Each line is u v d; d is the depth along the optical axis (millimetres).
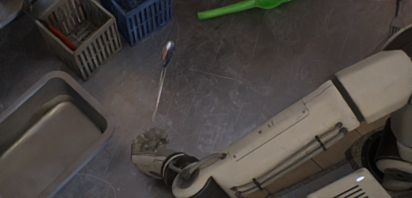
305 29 1216
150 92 1154
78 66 1082
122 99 1147
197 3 1229
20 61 1168
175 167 845
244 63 1183
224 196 834
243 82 1168
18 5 1057
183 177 824
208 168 824
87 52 1070
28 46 1181
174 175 867
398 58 785
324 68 1185
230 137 1127
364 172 875
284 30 1213
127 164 1101
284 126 793
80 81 1157
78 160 999
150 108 1142
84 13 1178
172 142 1119
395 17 1230
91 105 1035
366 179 865
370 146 1301
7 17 1047
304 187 1814
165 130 1038
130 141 1117
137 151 995
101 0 1158
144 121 1132
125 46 1188
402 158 1131
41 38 1188
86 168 1095
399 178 1196
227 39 1201
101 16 1106
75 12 1212
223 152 831
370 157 1295
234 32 1207
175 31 1204
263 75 1175
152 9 1109
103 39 1088
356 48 1204
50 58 1173
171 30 1204
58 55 1157
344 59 1194
